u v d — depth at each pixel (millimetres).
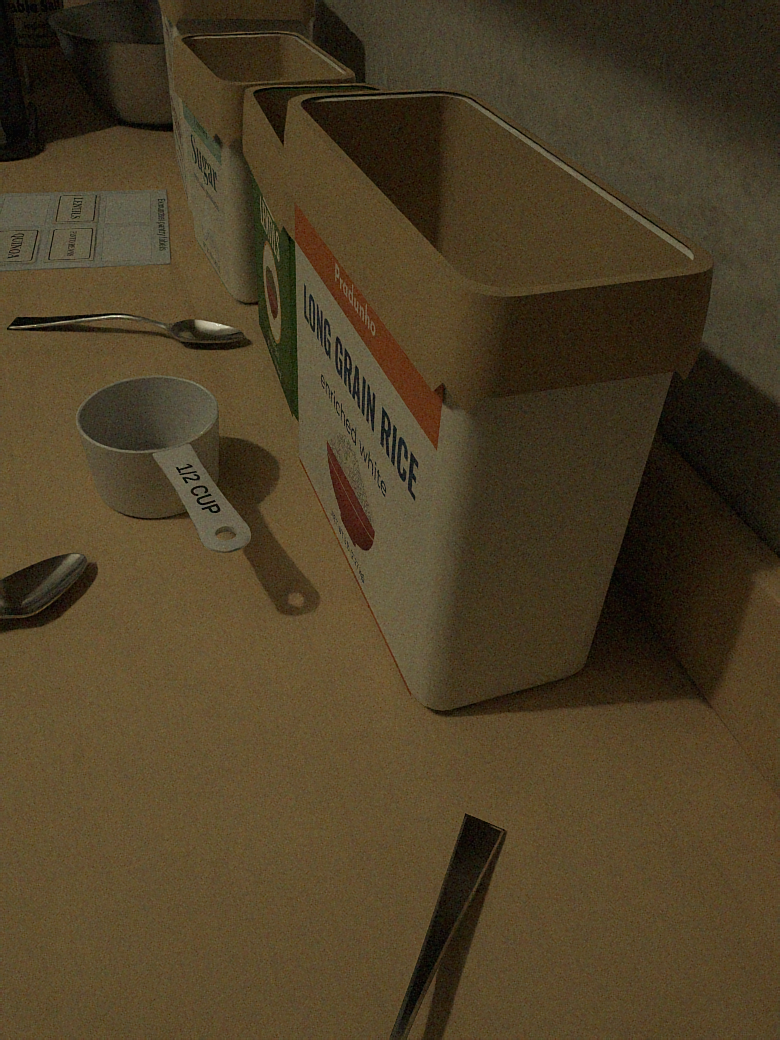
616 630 383
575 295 231
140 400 448
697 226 338
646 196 366
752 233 311
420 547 299
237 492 443
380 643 371
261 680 352
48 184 750
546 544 296
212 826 303
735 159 313
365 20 664
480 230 378
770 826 314
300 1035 254
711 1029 261
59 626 369
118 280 618
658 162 355
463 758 329
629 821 312
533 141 333
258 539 417
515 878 294
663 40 339
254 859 294
